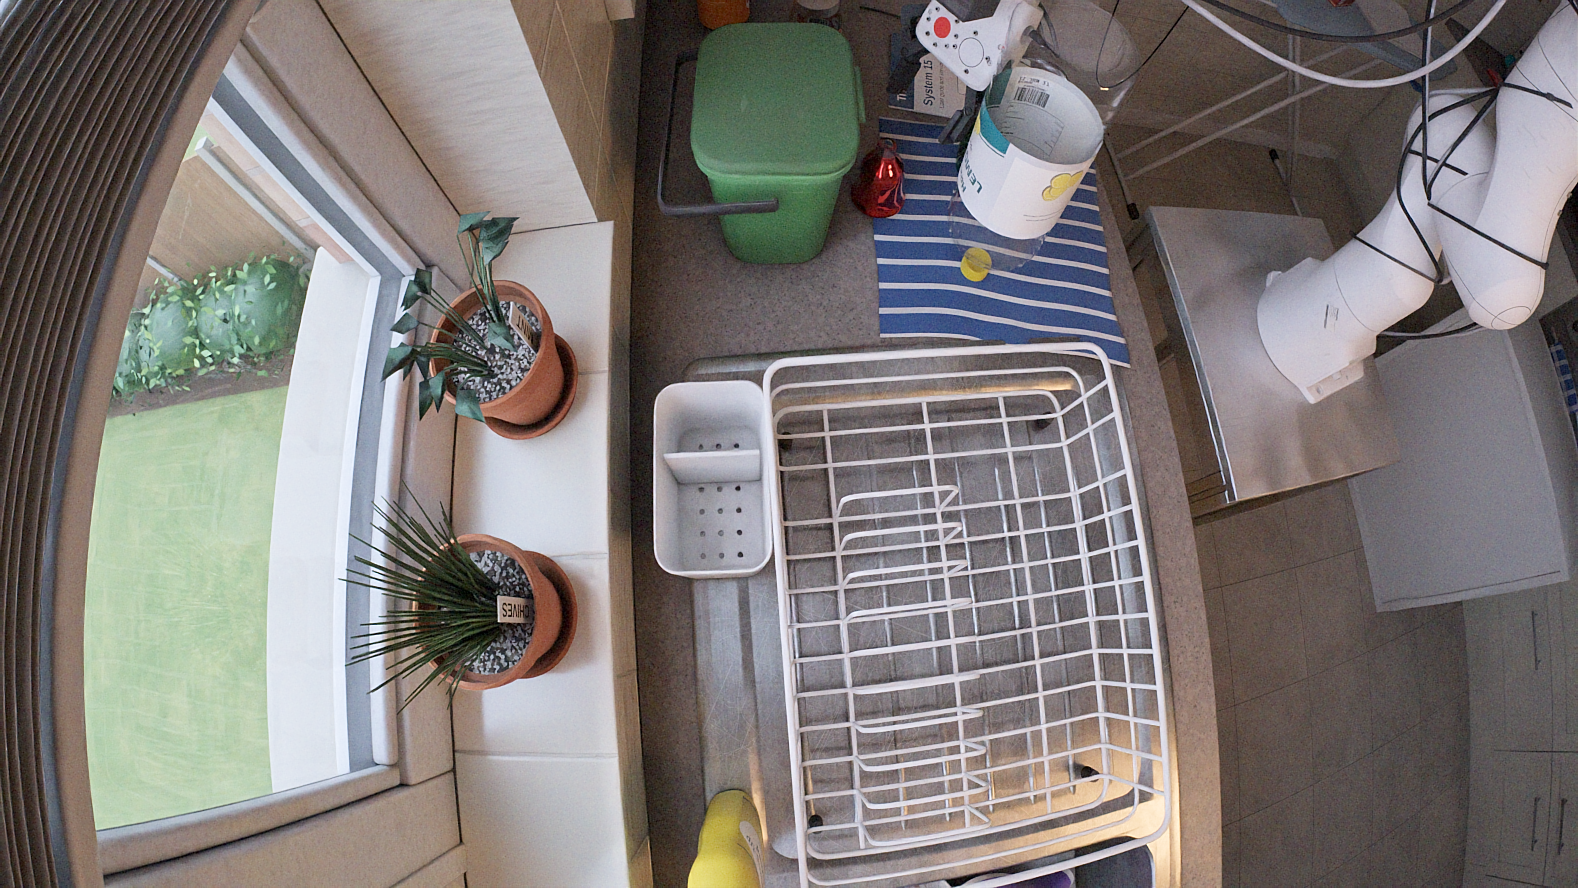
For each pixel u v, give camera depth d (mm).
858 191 670
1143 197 1807
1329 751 1313
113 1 70
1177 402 1606
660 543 483
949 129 563
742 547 575
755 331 641
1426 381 1191
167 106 98
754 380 624
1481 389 993
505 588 356
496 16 304
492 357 396
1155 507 596
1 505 56
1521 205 266
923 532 588
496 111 377
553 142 417
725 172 490
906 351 504
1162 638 554
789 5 788
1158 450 613
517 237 511
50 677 64
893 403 600
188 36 101
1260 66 1559
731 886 332
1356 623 1419
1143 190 1815
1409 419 1273
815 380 625
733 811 448
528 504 446
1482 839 1072
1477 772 1192
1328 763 1302
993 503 574
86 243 79
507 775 391
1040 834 504
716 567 569
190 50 104
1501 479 942
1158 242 710
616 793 391
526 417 431
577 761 396
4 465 58
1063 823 507
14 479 60
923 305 652
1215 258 697
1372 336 533
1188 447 1569
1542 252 267
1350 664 1384
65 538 73
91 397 83
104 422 88
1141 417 623
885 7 791
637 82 724
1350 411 643
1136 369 639
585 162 476
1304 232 722
